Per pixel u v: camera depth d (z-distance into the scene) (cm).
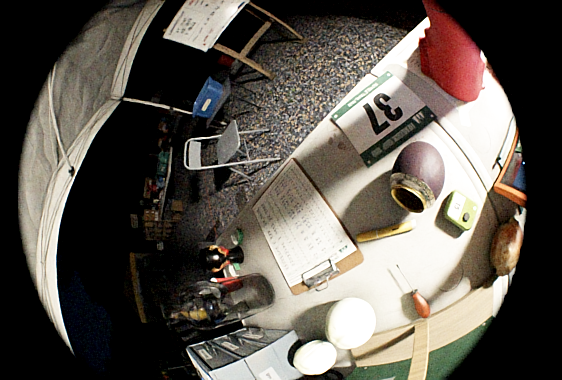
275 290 43.6
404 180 16.0
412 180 14.9
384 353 15.7
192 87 738.9
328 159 35.2
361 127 29.0
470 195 11.6
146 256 512.6
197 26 90.2
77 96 42.6
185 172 445.6
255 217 53.0
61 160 42.1
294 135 140.4
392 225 23.8
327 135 35.6
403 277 20.1
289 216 41.7
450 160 15.1
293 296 38.5
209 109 167.4
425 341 8.4
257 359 24.7
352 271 28.4
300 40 136.6
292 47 150.5
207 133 325.5
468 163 11.8
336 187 33.4
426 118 17.9
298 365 22.3
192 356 26.1
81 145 60.4
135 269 442.3
